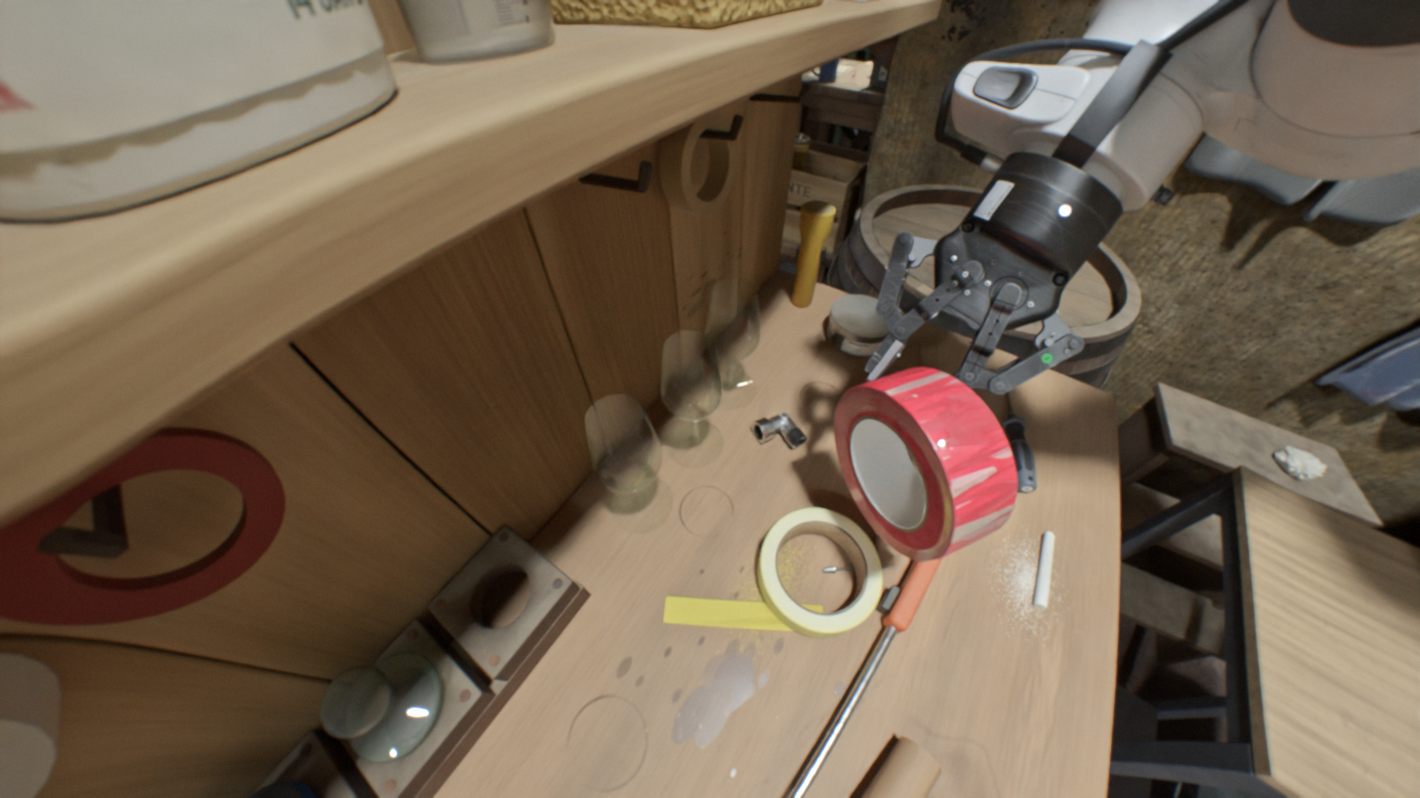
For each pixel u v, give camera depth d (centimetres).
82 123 5.1
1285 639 32.9
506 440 31.8
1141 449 90.2
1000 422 48.4
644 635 34.3
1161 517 56.1
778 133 49.3
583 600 35.4
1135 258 92.2
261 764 22.4
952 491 21.5
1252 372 90.2
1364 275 68.1
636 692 31.5
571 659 33.0
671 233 39.4
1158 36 16.9
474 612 31.4
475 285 24.2
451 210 8.2
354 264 7.1
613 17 16.8
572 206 27.9
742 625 34.5
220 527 16.9
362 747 24.3
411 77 11.6
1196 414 83.9
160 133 5.7
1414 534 87.7
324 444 20.0
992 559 37.8
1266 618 34.2
